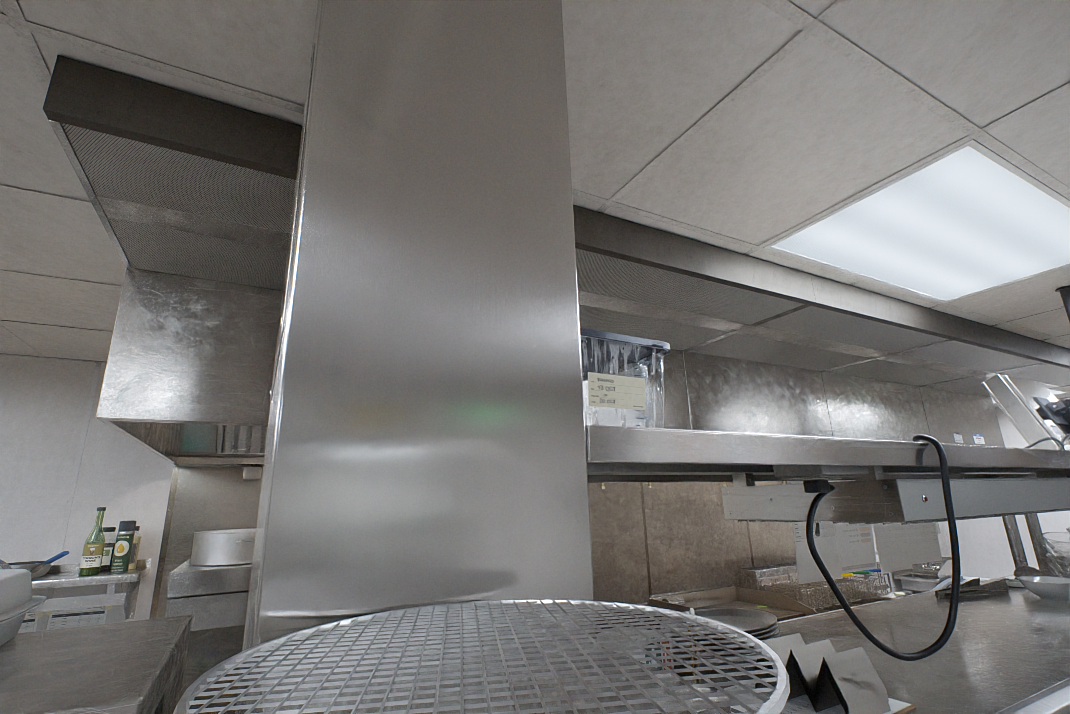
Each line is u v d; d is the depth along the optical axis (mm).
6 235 1492
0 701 403
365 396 446
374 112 521
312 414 421
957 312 2384
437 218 525
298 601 384
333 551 404
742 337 2263
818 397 2865
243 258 1421
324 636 329
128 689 421
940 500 907
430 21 587
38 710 381
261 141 1042
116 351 1391
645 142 1185
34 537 2452
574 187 1347
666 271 1583
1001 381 2047
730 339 2286
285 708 225
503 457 493
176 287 1498
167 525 2699
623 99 1056
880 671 968
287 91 1009
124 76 950
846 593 4049
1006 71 1014
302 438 413
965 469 1702
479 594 450
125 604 2452
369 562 414
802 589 3966
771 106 1086
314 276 451
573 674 257
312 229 460
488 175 571
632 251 1478
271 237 1314
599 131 1145
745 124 1136
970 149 1241
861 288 2052
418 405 466
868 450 788
